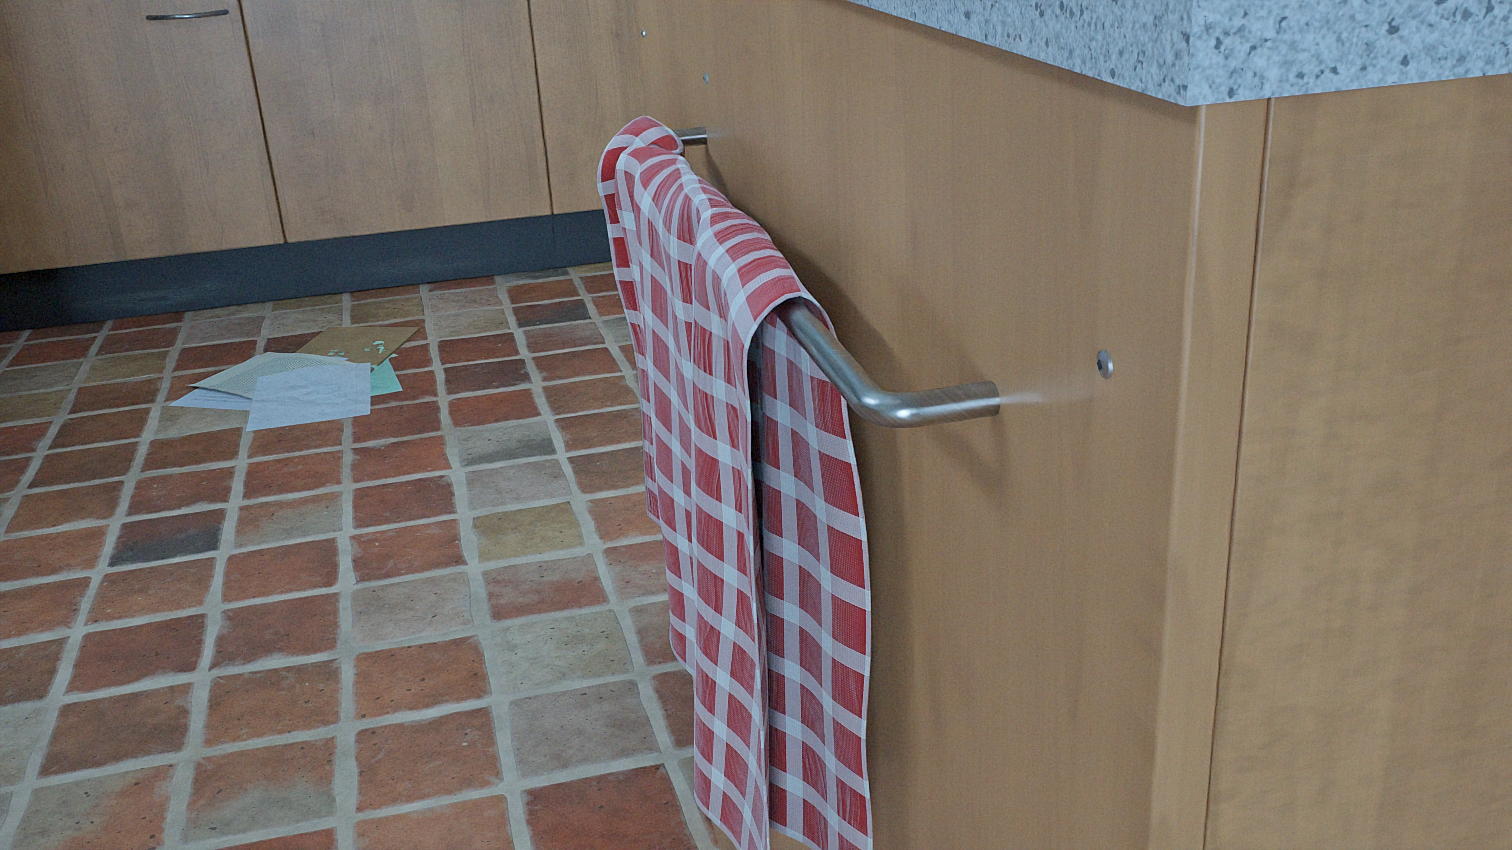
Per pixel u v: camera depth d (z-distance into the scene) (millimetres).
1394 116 329
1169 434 352
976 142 453
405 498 2180
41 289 3084
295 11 2951
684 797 1460
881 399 462
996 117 434
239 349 2905
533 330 2916
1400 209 339
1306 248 337
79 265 3039
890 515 613
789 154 702
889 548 622
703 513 713
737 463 680
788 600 664
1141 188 349
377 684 1691
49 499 2251
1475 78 330
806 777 696
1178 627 371
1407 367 357
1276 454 357
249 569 1987
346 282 3233
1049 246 408
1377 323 350
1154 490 365
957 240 483
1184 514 358
